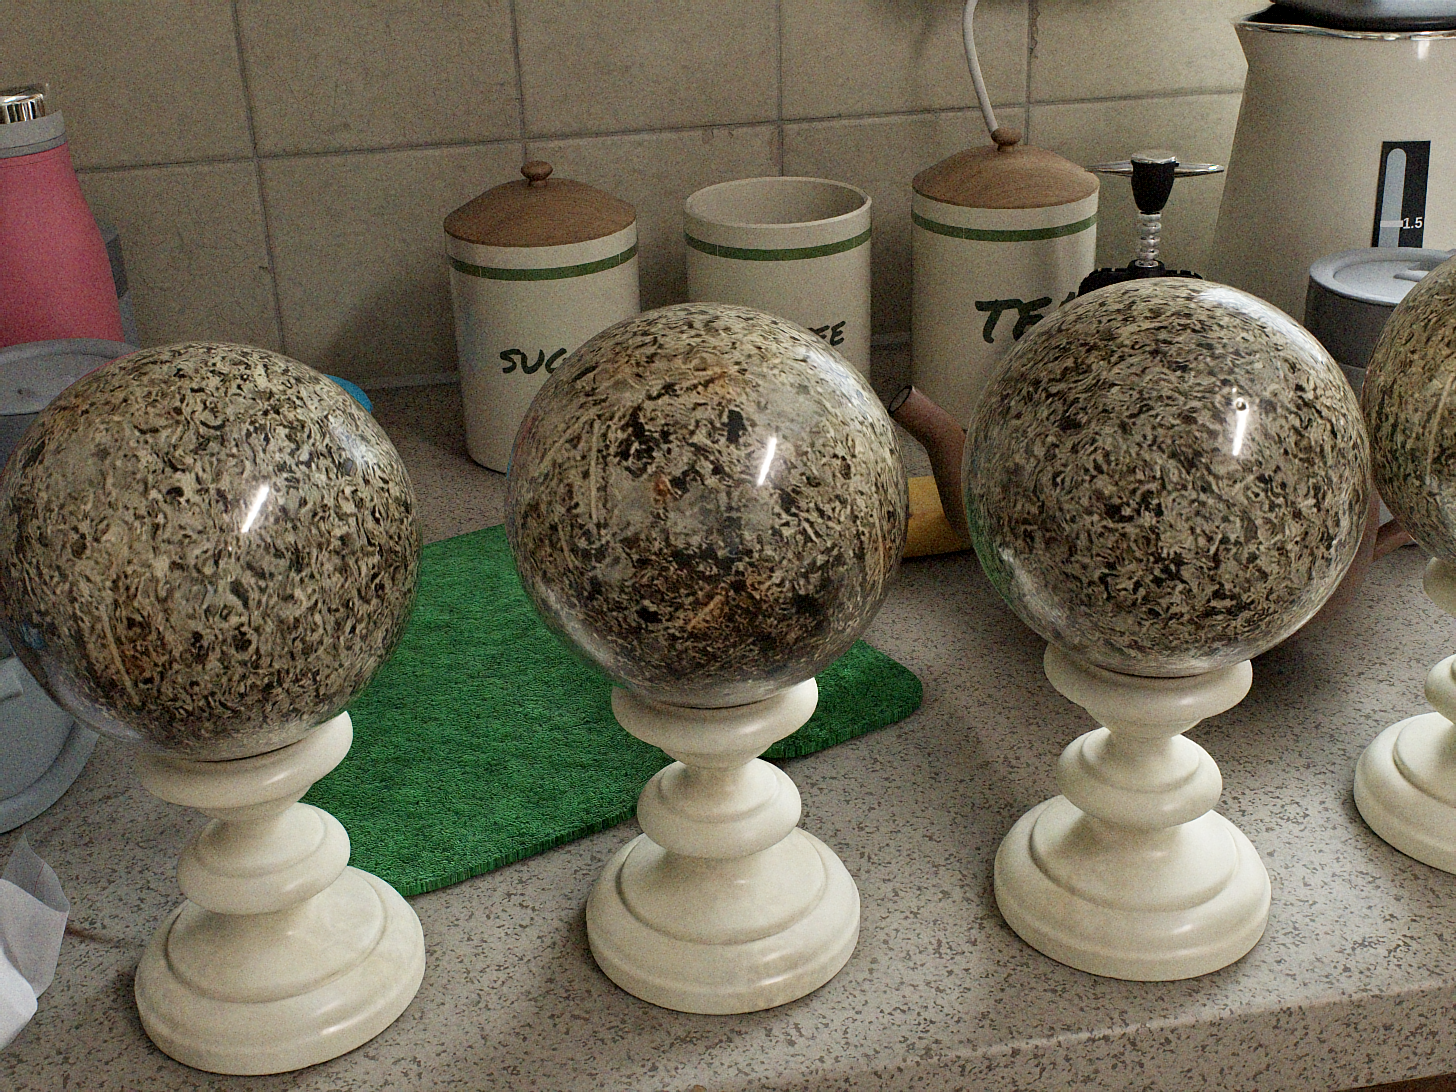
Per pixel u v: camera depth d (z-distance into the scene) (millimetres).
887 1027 559
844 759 698
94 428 474
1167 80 1091
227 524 466
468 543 874
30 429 493
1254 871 595
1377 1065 580
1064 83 1081
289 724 499
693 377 491
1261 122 926
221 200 1026
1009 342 964
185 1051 549
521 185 936
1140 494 492
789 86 1054
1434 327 562
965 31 1010
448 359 1088
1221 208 974
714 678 506
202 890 547
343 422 499
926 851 642
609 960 579
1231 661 527
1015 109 1082
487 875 637
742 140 1062
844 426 500
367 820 662
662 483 482
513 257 901
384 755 702
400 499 509
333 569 481
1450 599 604
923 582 831
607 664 513
